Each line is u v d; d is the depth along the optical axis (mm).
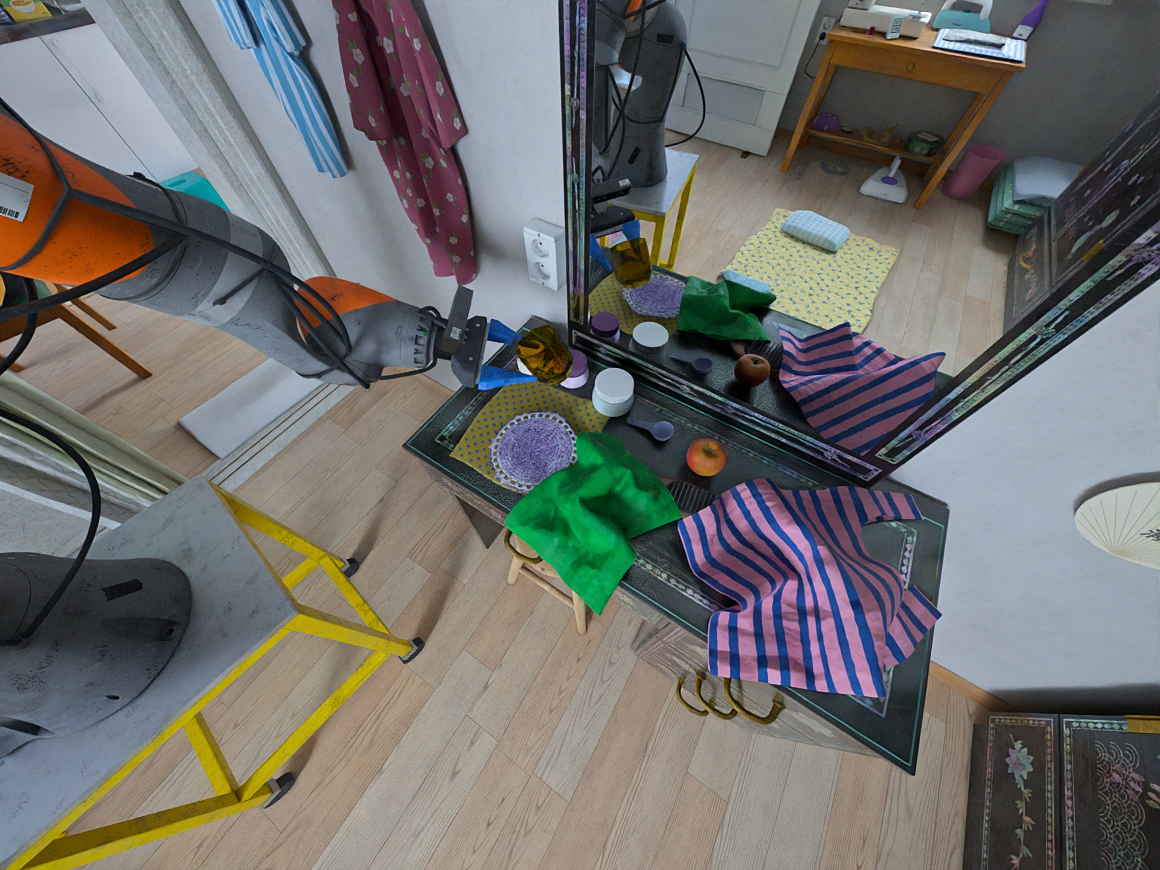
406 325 644
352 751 1094
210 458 1575
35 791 547
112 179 358
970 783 1063
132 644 591
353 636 861
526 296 988
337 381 632
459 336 623
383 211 1057
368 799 1042
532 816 1027
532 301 989
